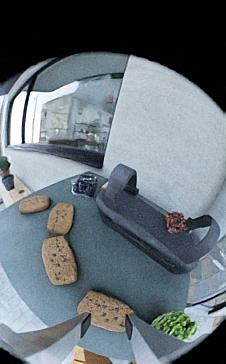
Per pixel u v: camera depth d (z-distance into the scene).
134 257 0.161
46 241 0.140
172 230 0.142
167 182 0.261
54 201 0.228
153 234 0.140
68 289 0.108
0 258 0.103
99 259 0.150
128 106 0.181
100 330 0.070
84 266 0.137
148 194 0.323
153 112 0.156
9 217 0.165
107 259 0.152
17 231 0.149
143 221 0.157
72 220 0.187
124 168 0.118
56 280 0.103
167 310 0.087
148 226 0.150
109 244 0.173
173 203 0.279
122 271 0.140
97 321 0.074
